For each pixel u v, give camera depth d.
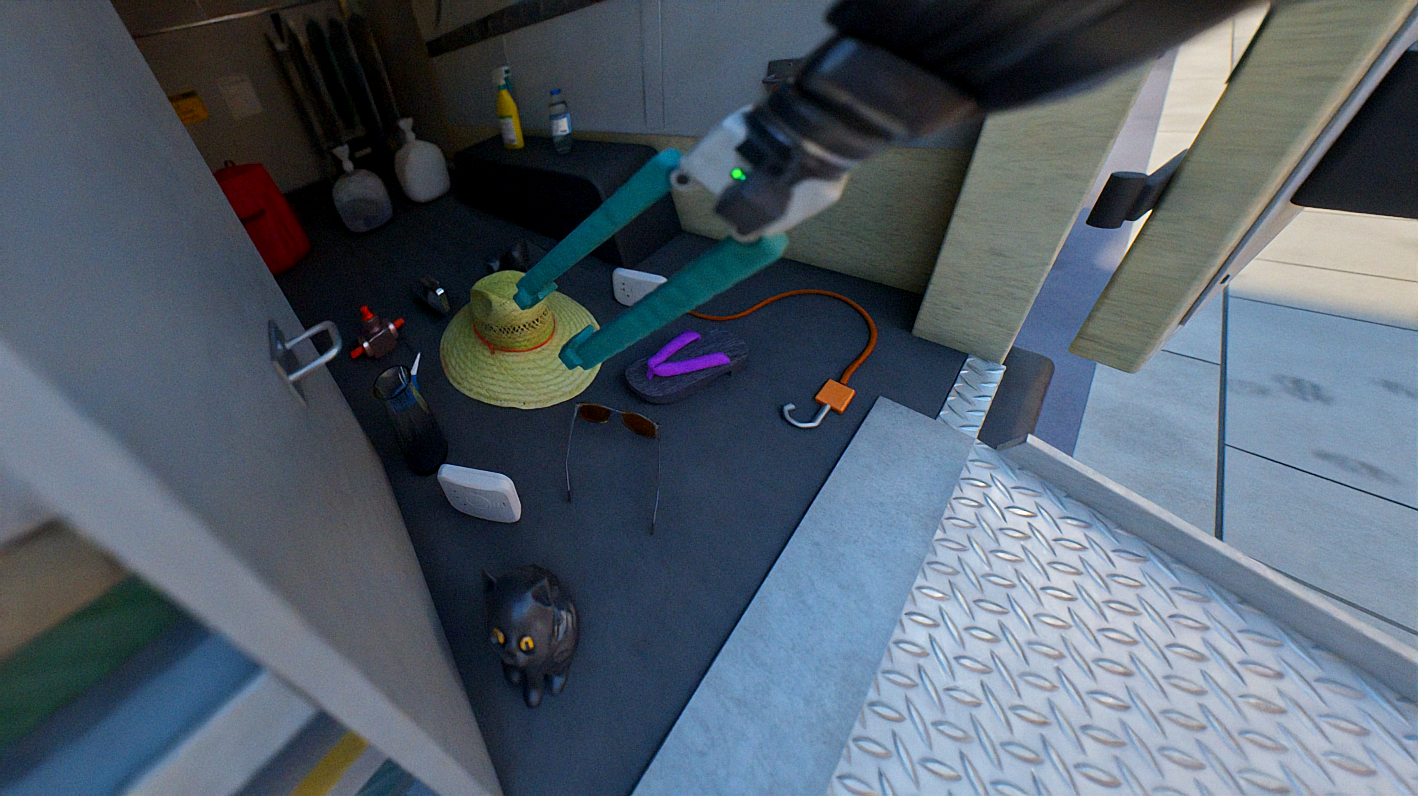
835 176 0.206
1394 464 0.698
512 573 0.388
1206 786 0.286
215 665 0.172
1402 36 0.318
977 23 0.142
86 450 0.099
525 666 0.342
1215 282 0.431
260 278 0.407
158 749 0.153
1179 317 0.441
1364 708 0.304
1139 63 0.123
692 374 0.627
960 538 0.404
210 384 0.175
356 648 0.189
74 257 0.125
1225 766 0.292
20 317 0.094
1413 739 0.292
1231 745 0.298
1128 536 0.392
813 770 0.309
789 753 0.318
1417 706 0.303
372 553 0.305
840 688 0.340
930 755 0.308
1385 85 0.365
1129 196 0.413
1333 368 0.836
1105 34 0.124
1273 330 0.925
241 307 0.284
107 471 0.103
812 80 0.186
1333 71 0.325
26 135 0.132
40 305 0.101
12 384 0.088
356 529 0.294
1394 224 1.067
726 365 0.623
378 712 0.193
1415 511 0.648
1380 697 0.307
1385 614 0.576
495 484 0.495
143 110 0.286
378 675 0.199
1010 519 0.411
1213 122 0.378
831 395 0.558
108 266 0.141
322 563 0.199
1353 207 0.394
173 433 0.130
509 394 0.706
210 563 0.125
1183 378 0.890
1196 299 0.445
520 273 0.811
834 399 0.552
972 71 0.153
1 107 0.126
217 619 0.132
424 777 0.235
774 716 0.336
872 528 0.425
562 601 0.409
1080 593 0.366
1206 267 0.409
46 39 0.184
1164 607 0.354
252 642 0.142
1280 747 0.295
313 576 0.182
